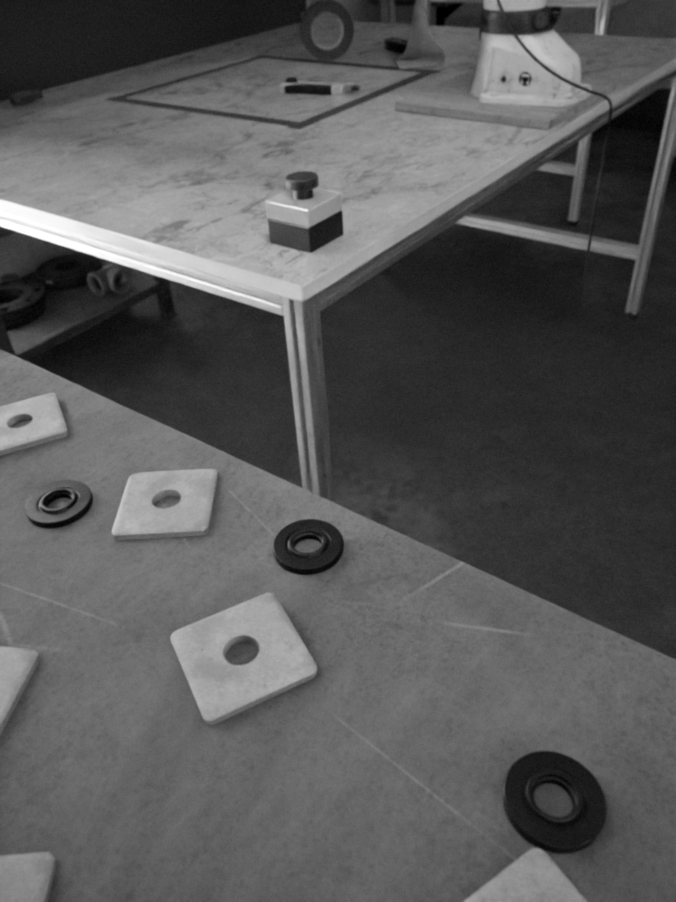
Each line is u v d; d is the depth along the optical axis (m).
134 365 2.158
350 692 0.363
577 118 1.311
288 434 1.849
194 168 1.202
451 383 1.989
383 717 0.351
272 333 2.262
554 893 0.282
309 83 1.571
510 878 0.287
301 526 0.449
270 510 0.470
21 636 0.401
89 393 0.591
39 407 0.568
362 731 0.346
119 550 0.449
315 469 1.022
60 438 0.545
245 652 0.385
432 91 1.453
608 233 2.714
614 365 2.014
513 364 2.046
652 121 3.787
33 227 1.150
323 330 2.259
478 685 0.362
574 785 0.313
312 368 0.927
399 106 1.403
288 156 1.225
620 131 3.697
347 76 1.678
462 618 0.394
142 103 1.581
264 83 1.669
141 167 1.223
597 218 2.832
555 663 0.369
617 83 1.487
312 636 0.391
